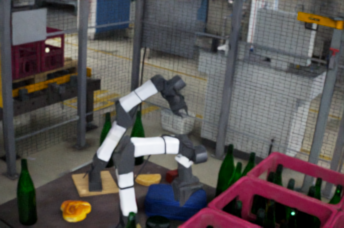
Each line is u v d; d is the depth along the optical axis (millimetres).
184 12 4073
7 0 3033
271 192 1720
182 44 4177
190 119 4559
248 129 4053
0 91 3313
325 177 1892
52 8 11714
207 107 4256
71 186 2276
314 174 1920
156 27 4301
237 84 4003
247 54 3943
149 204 2059
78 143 4145
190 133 4662
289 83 3705
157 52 7828
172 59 7452
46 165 3773
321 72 3797
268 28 3595
